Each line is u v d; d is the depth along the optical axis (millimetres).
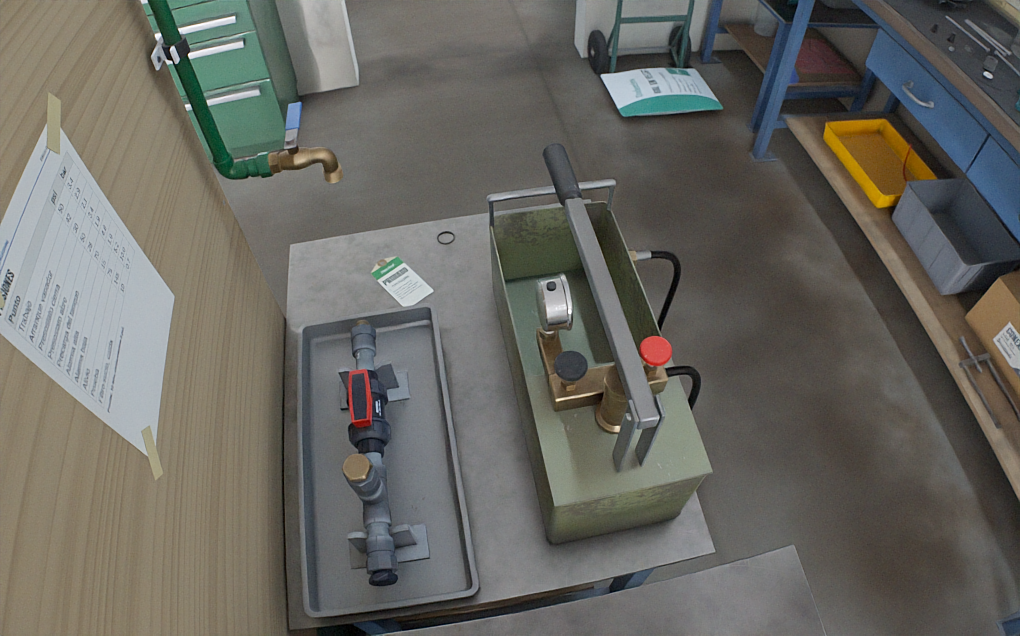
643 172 2315
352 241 1136
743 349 1844
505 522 829
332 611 718
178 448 561
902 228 1831
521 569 791
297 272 1094
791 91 2341
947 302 1677
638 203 2214
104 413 437
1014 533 1454
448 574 783
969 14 1426
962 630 1314
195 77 631
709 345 1854
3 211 338
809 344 1851
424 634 624
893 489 1560
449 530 819
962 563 1419
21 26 358
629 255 883
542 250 1015
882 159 2064
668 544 806
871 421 1687
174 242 625
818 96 2376
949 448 1623
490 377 964
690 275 2015
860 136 2142
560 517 706
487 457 886
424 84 2684
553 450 706
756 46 2519
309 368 965
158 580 465
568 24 3013
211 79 2045
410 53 2854
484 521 830
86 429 408
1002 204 1211
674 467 691
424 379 958
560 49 2857
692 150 2399
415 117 2534
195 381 633
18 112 357
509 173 2311
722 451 1649
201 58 1967
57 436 369
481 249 1120
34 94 377
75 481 380
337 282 1079
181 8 1798
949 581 1394
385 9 3157
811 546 1480
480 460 884
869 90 2383
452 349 995
